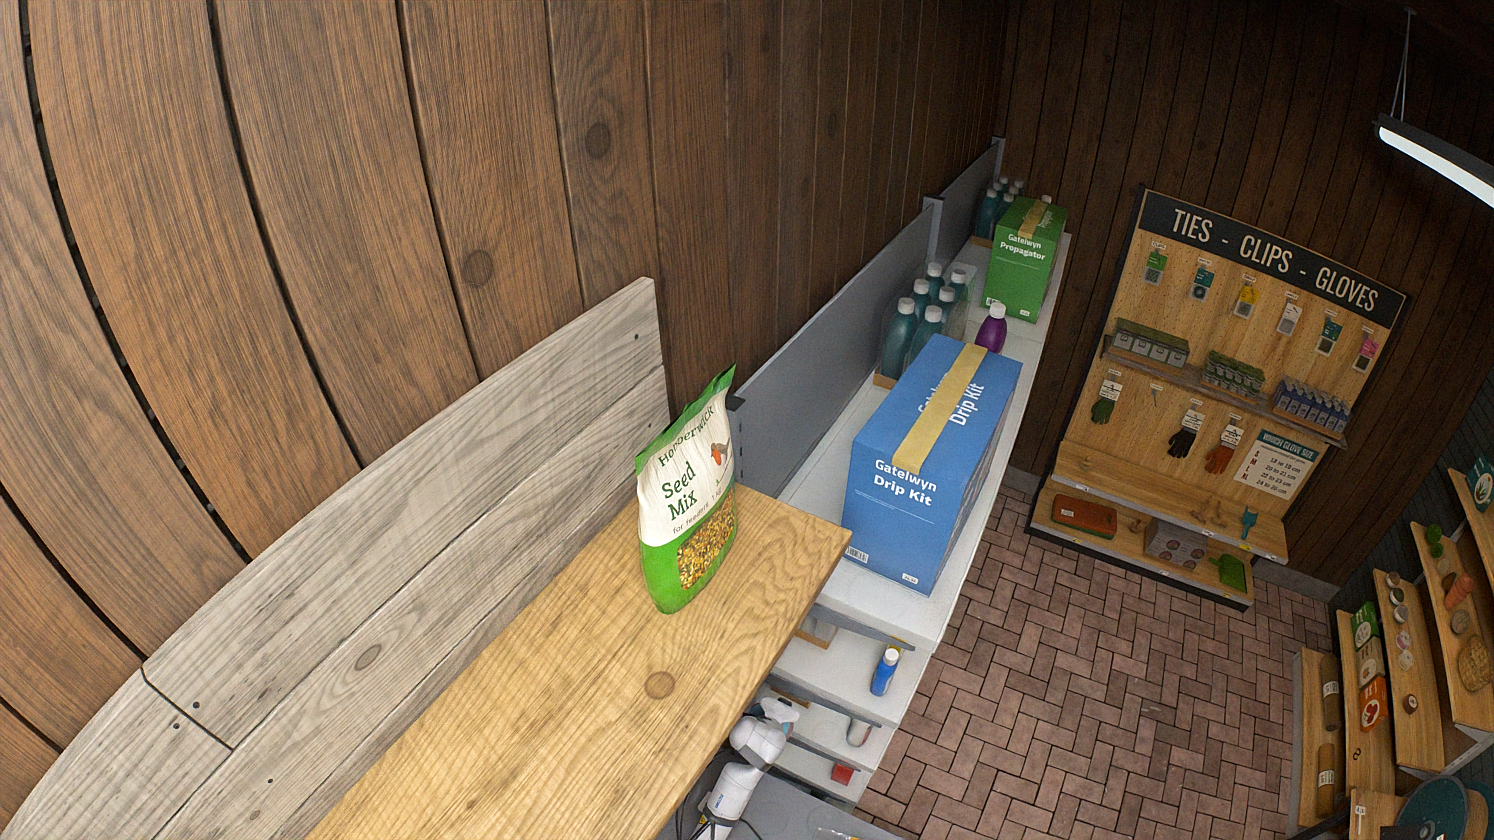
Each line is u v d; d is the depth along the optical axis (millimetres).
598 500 722
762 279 969
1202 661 2503
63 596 194
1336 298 1913
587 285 619
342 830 406
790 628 639
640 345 703
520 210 503
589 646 613
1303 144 1729
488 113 432
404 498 458
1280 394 2181
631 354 693
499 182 470
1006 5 2060
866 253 1392
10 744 123
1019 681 2552
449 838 426
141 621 256
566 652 605
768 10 715
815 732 1527
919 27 1243
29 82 113
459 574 540
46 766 151
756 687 590
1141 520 3132
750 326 985
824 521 762
